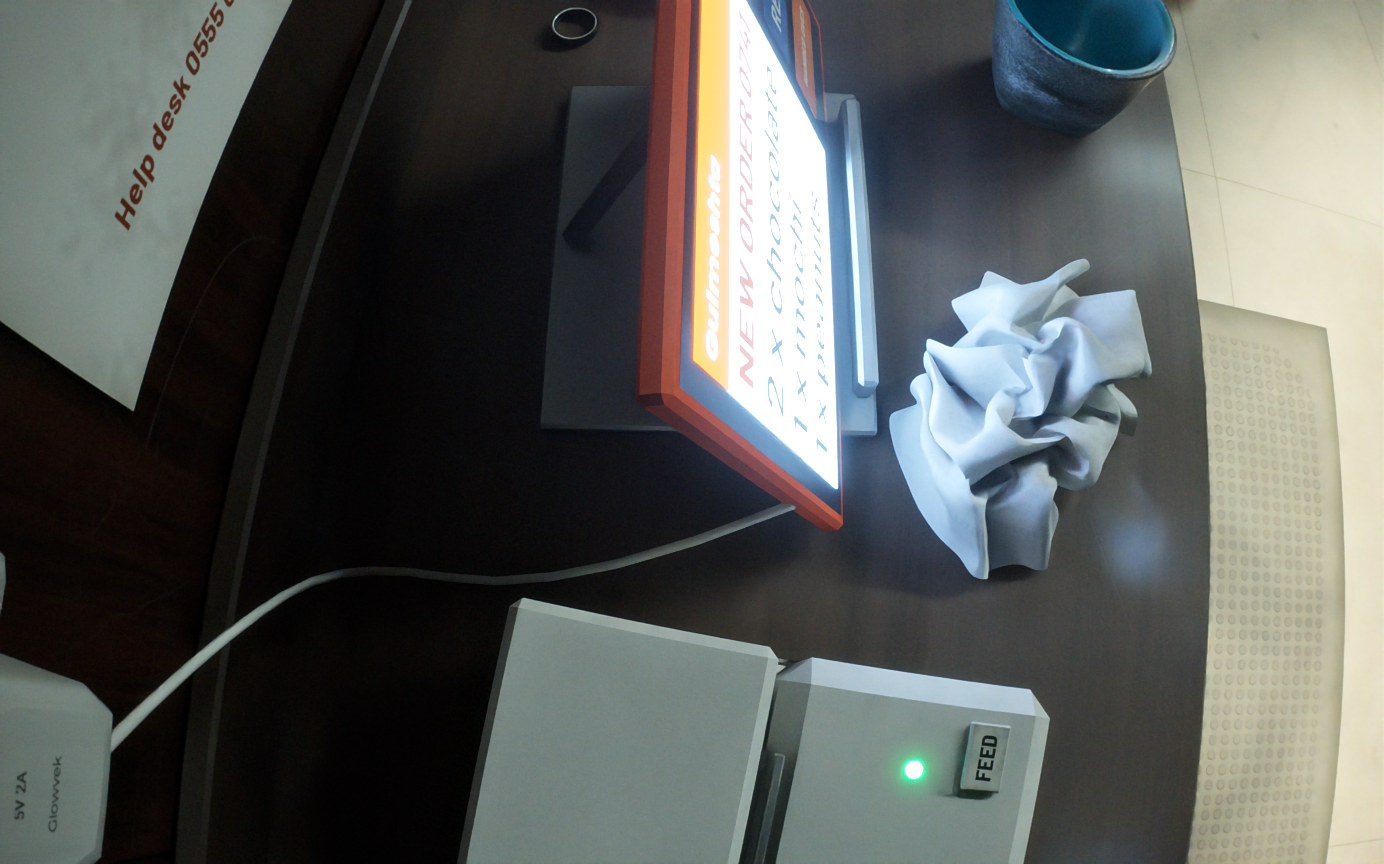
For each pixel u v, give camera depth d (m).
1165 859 0.322
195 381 0.276
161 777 0.261
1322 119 1.543
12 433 0.183
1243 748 1.179
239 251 0.293
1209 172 1.479
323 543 0.354
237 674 0.291
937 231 0.401
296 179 0.327
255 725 0.306
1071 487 0.350
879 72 0.427
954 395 0.361
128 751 0.241
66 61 0.174
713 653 0.242
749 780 0.234
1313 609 1.243
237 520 0.296
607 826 0.228
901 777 0.240
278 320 0.318
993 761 0.239
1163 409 0.380
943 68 0.430
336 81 0.344
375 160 0.366
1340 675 1.210
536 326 0.383
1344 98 1.568
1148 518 0.365
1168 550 0.361
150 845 0.250
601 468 0.366
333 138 0.342
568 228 0.377
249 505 0.298
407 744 0.332
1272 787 1.160
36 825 0.112
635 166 0.324
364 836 0.320
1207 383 1.350
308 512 0.348
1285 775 1.165
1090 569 0.358
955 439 0.340
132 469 0.242
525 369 0.378
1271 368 1.363
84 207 0.197
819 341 0.338
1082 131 0.409
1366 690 1.206
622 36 0.430
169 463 0.264
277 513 0.319
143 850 0.245
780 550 0.359
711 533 0.315
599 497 0.363
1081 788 0.332
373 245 0.381
